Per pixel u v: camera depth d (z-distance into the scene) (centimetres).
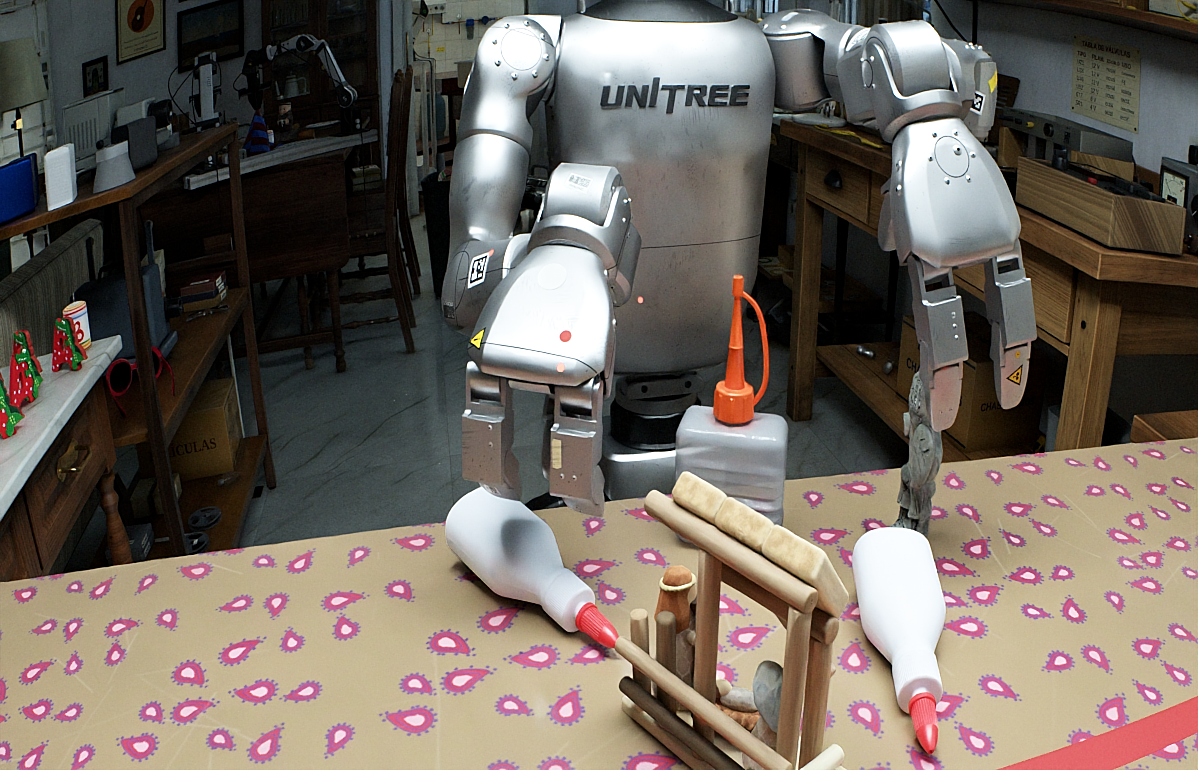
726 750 46.6
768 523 39.0
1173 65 166.2
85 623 55.0
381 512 242.2
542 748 47.7
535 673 53.0
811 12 74.8
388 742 47.6
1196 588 60.1
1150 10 150.7
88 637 53.6
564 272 50.9
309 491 252.4
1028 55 225.3
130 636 54.1
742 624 57.2
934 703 48.1
